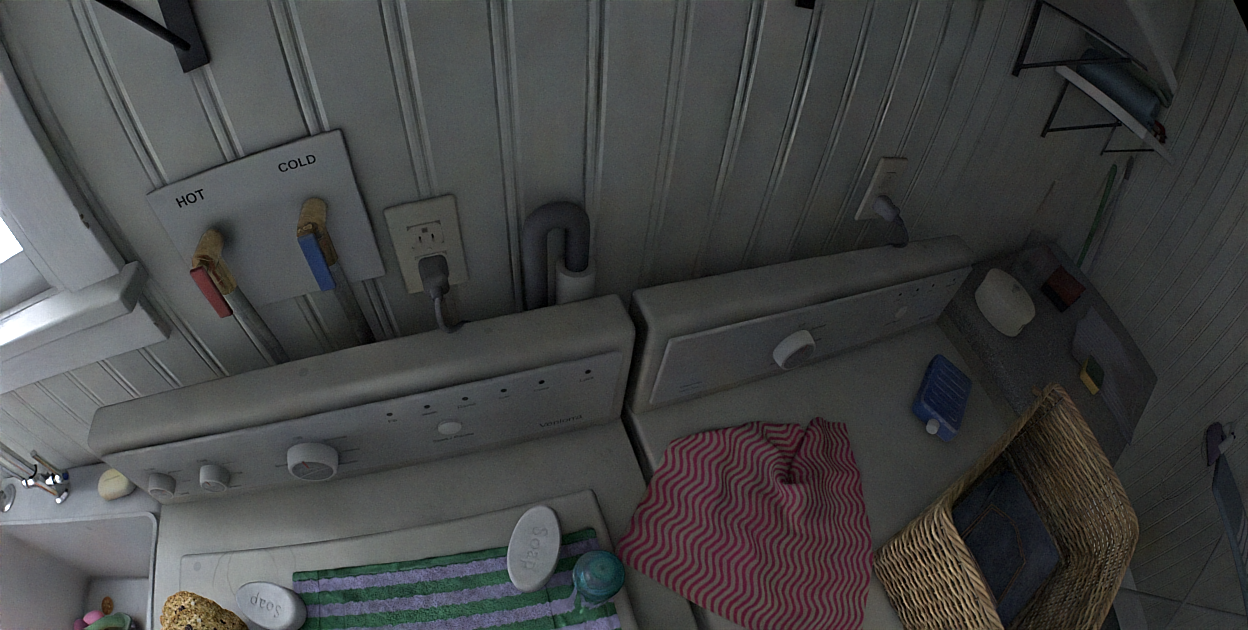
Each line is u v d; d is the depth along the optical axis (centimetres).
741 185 48.4
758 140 43.7
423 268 45.6
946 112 42.4
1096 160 55.3
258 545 49.9
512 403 49.7
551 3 29.9
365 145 36.2
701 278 50.9
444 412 48.1
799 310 49.5
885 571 40.0
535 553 44.2
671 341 47.7
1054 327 63.1
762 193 50.0
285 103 31.2
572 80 35.6
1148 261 62.2
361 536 48.9
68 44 19.5
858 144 45.8
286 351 53.0
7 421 46.6
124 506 55.7
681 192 47.8
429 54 31.4
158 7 21.2
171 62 24.9
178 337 46.3
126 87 24.7
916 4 29.9
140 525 57.2
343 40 28.6
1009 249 78.1
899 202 55.8
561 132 39.5
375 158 37.4
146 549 64.4
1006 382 58.2
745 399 59.7
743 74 37.1
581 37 32.6
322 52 28.9
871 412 56.3
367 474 56.1
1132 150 40.9
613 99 37.7
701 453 53.5
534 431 55.8
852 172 49.4
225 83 28.1
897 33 33.2
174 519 51.6
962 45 33.6
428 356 45.9
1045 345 60.3
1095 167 57.7
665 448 56.3
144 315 40.6
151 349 46.4
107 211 31.9
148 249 36.6
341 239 42.2
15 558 53.3
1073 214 74.5
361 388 44.3
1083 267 98.3
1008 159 51.4
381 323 53.4
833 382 60.1
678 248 54.6
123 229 33.9
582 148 41.3
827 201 53.0
